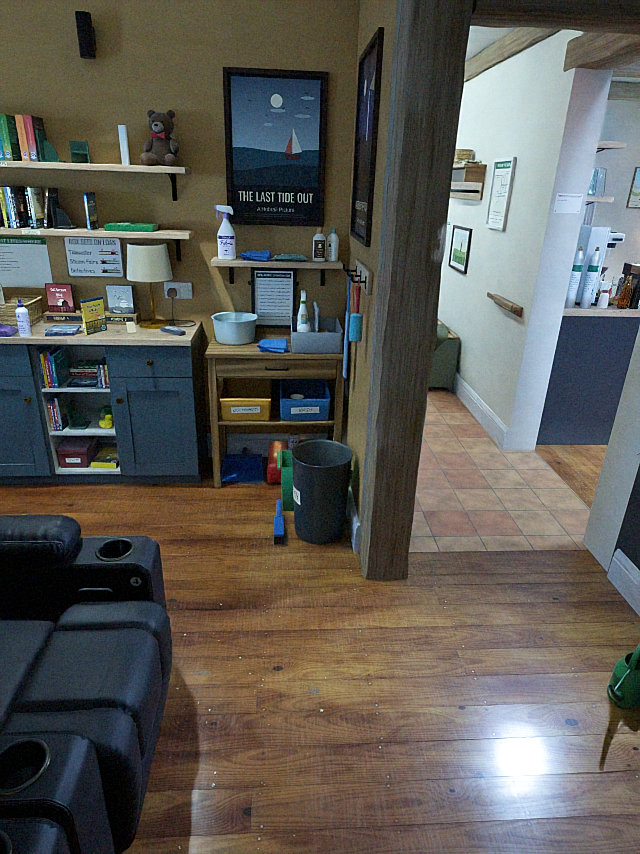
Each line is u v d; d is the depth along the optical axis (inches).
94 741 47.79
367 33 92.18
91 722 49.39
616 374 140.66
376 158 83.16
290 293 120.97
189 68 103.53
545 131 122.36
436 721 70.09
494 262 151.32
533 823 59.17
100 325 110.42
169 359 109.23
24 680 54.35
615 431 96.51
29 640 58.48
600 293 143.27
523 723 70.22
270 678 75.37
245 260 112.79
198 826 57.85
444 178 70.10
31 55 101.15
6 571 62.80
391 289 75.48
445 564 99.37
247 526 108.35
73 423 117.82
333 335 109.84
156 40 101.47
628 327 135.82
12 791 39.86
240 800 60.41
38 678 53.58
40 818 38.47
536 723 70.28
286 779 62.70
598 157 301.33
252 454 129.56
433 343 78.88
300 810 59.65
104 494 117.57
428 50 64.42
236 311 122.18
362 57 91.87
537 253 126.00
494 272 151.30
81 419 117.68
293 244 117.31
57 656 56.03
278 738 67.28
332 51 103.92
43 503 113.63
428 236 72.64
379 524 90.28
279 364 111.02
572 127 114.28
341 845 56.62
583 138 115.25
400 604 89.49
